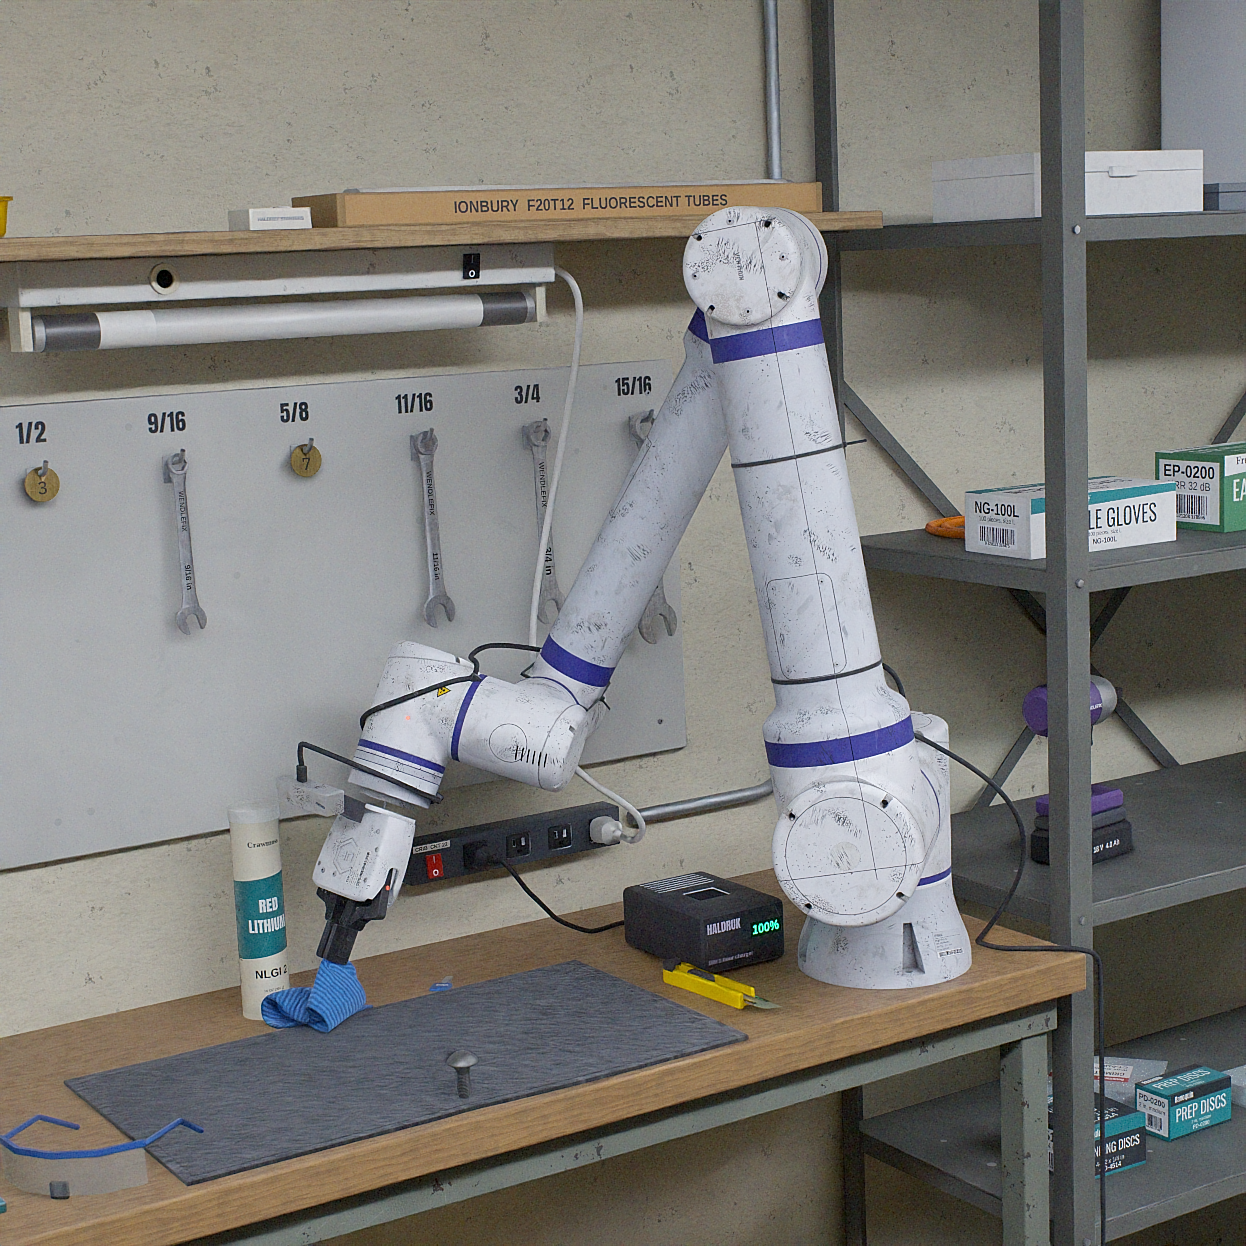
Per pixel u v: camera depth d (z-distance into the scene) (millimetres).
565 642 2590
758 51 2935
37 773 2502
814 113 2965
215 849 2648
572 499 2836
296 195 2613
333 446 2652
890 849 2352
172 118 2523
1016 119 3183
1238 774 3388
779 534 2352
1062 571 2680
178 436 2548
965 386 3186
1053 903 2763
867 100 3039
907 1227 3302
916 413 3143
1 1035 2533
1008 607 3275
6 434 2442
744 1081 2406
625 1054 2376
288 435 2619
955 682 3236
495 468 2772
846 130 3025
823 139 2956
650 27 2844
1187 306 3403
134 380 2533
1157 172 2774
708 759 3017
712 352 2372
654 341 2898
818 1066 2498
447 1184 2256
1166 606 3449
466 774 2797
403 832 2498
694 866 3024
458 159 2719
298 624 2652
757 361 2327
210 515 2579
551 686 2563
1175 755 3495
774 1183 3158
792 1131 3165
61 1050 2475
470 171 2730
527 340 2798
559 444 2738
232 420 2580
